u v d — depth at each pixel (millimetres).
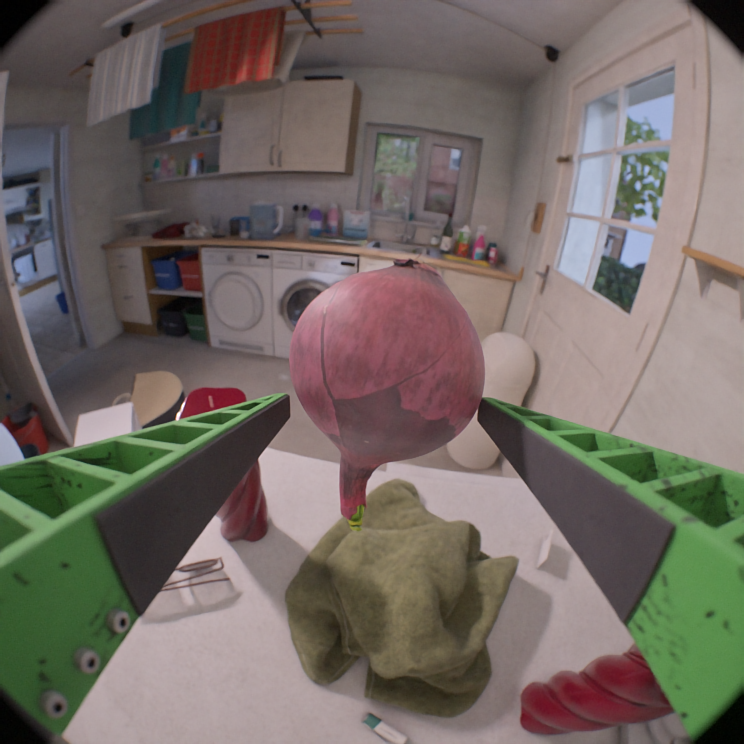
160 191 2365
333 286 106
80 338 2260
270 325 2304
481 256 2050
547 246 1387
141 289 2275
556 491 55
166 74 883
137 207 2364
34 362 1031
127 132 1847
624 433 712
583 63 785
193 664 211
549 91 1200
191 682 192
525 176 1718
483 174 2033
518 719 180
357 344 86
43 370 1875
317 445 1700
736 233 325
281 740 161
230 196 2359
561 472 55
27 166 2513
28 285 3570
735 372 353
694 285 477
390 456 104
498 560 314
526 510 442
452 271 1901
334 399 91
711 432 401
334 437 105
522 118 1707
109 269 2213
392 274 100
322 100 1657
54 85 885
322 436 1766
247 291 2148
